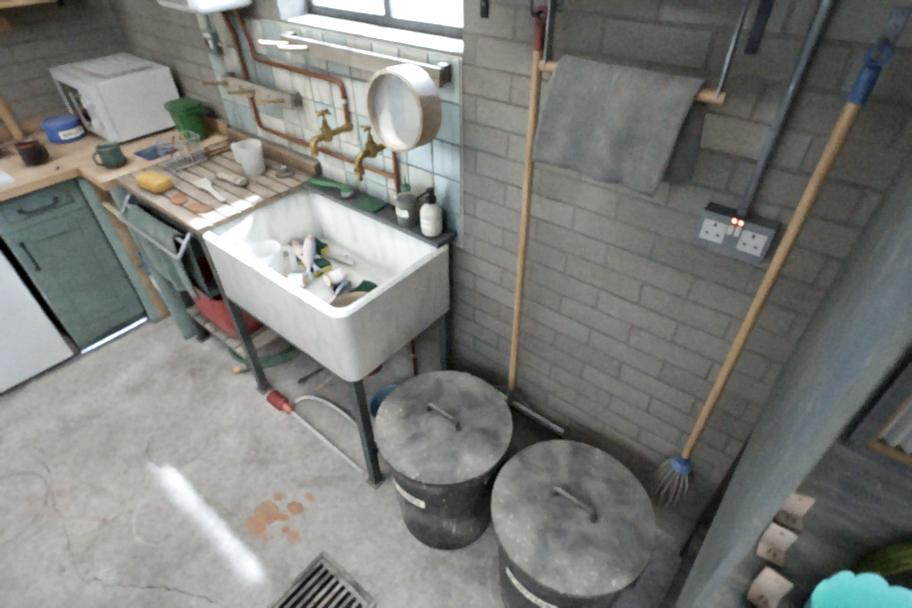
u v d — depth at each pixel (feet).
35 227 7.060
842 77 2.836
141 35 8.084
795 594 2.664
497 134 4.560
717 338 4.169
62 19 7.865
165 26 7.444
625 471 4.671
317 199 6.704
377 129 4.616
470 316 6.213
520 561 4.072
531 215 4.781
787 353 3.850
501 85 4.276
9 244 6.912
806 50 2.811
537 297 5.288
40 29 7.715
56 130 7.615
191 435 7.089
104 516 6.195
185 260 6.660
